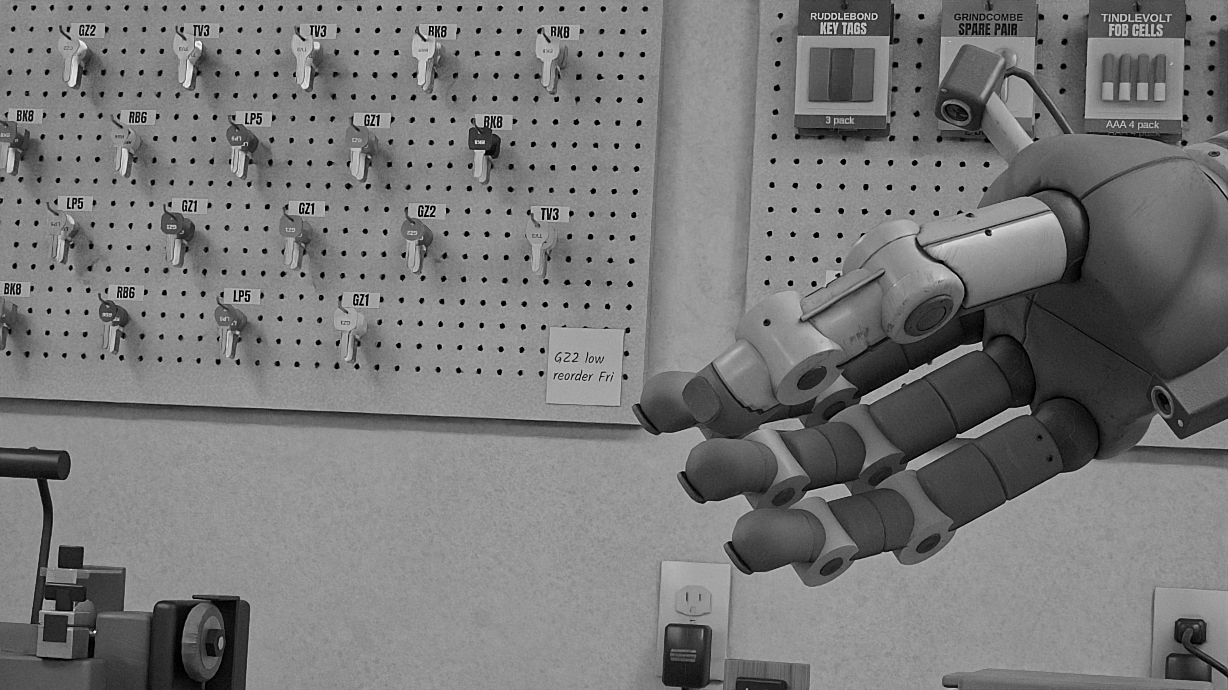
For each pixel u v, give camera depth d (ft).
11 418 9.307
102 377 9.170
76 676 7.723
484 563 8.848
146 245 9.172
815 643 8.559
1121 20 8.317
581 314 8.776
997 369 3.003
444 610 8.867
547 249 8.746
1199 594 8.265
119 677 7.901
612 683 8.708
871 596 8.528
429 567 8.893
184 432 9.146
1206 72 8.353
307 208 9.040
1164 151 2.864
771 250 8.641
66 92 9.364
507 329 8.833
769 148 8.671
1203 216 2.855
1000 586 8.432
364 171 8.914
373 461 8.972
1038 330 2.965
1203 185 2.866
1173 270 2.813
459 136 8.931
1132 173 2.829
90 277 9.213
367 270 8.969
